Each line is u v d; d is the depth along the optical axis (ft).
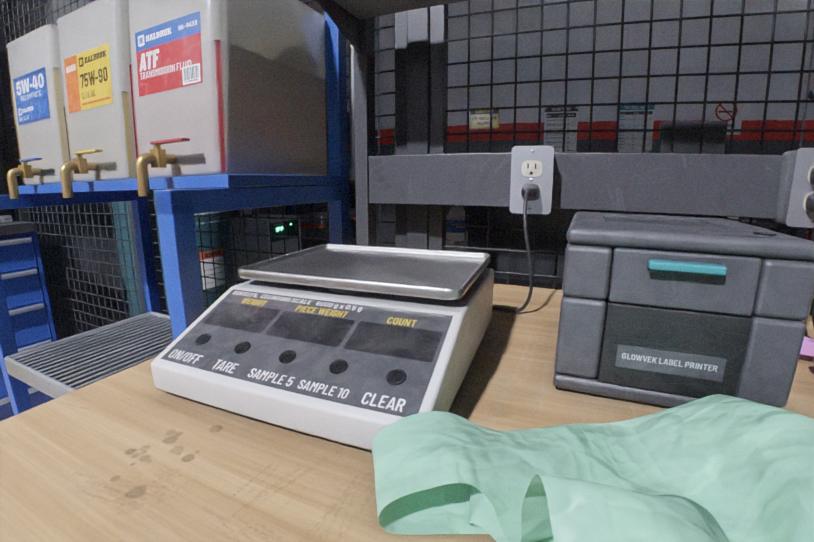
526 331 1.797
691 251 1.020
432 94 2.748
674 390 1.092
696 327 1.039
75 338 3.326
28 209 5.606
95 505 0.762
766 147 9.649
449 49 12.546
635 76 2.259
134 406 1.147
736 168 1.889
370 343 1.140
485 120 12.557
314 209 13.221
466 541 0.711
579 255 1.144
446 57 2.713
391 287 1.278
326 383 1.031
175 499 0.796
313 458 0.951
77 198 3.316
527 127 12.094
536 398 1.224
